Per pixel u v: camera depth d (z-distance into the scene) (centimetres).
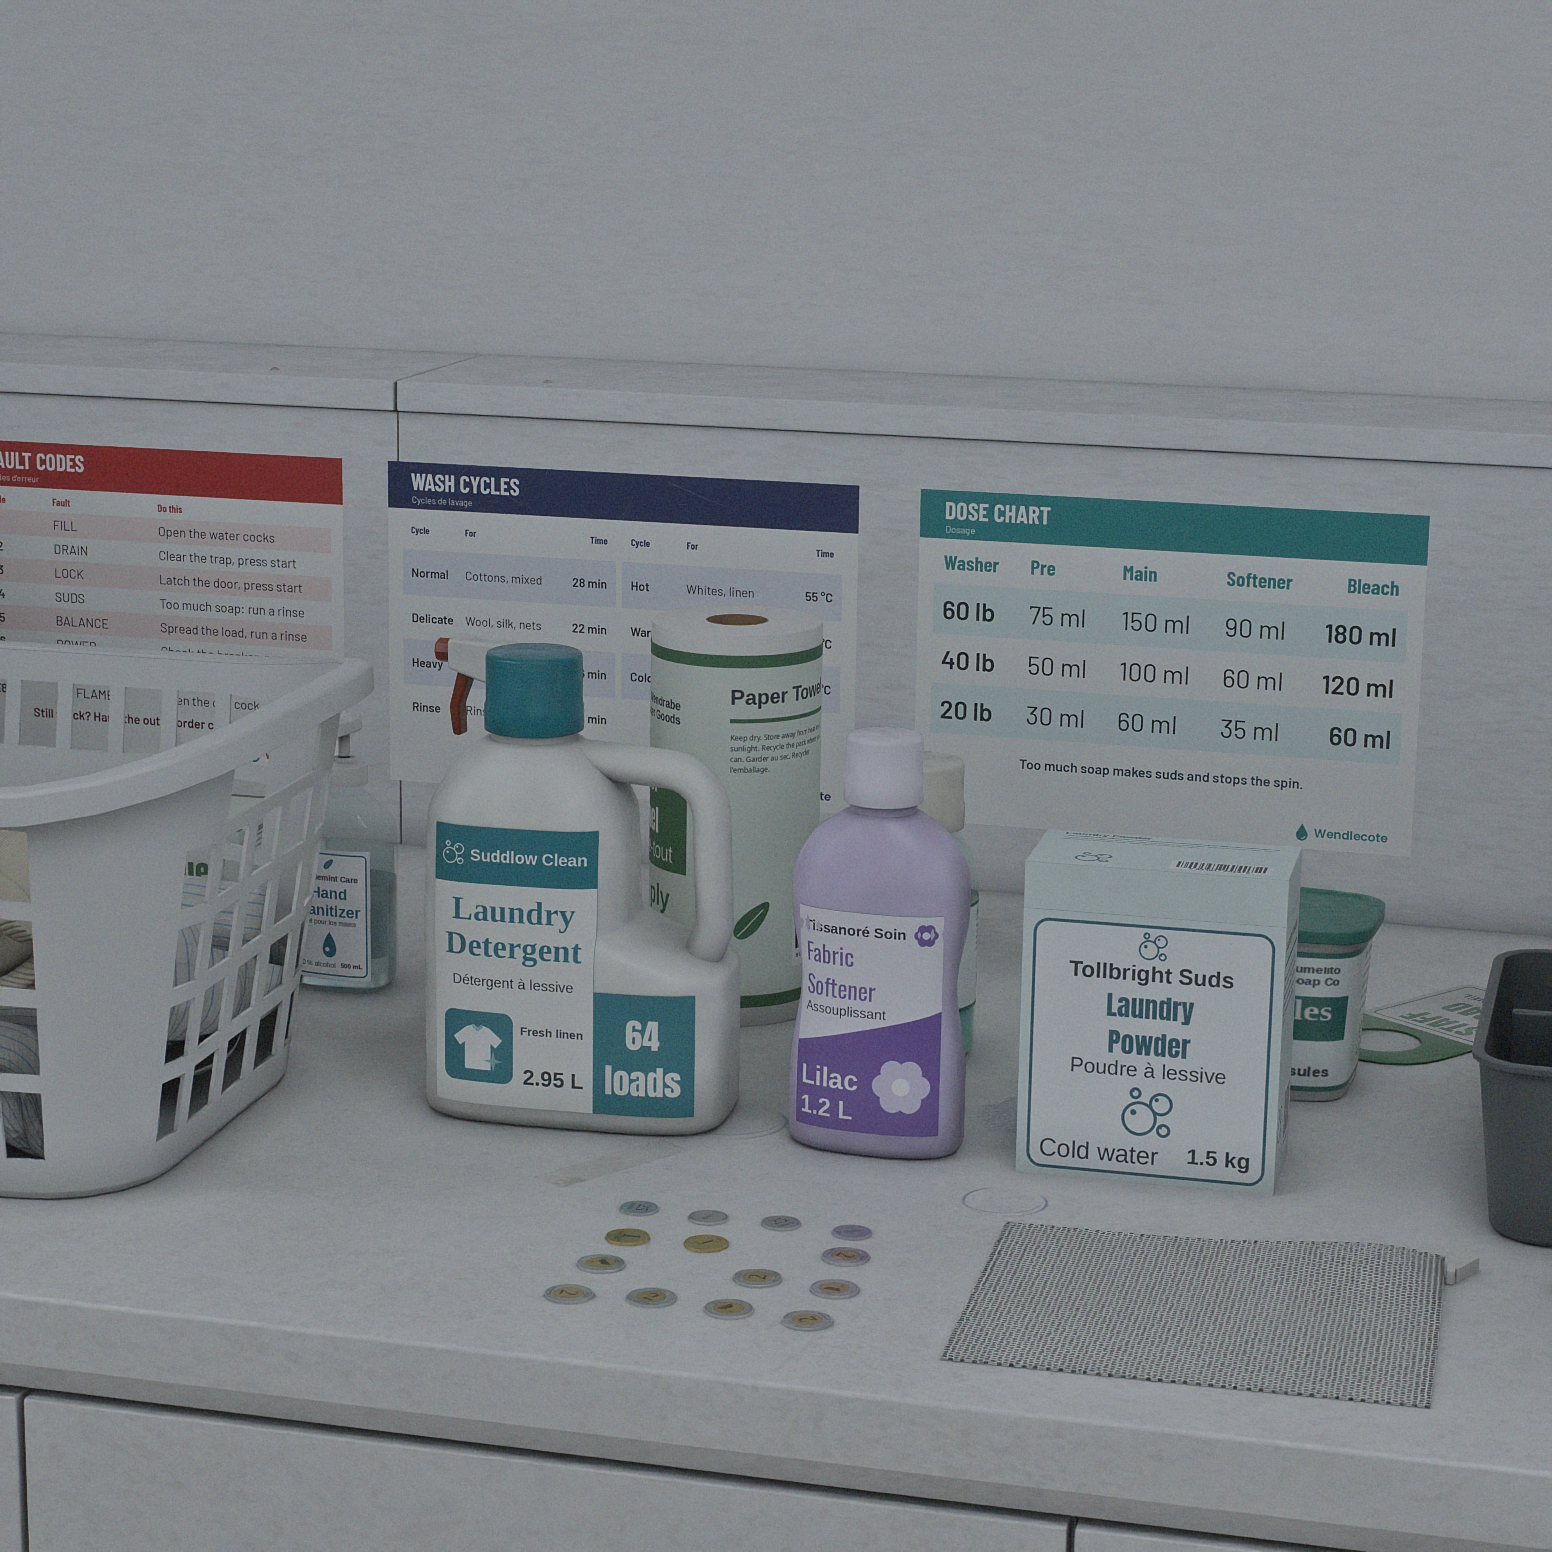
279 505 297.6
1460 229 290.1
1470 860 278.7
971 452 281.8
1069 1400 186.6
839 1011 222.5
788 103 301.9
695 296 307.5
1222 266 295.6
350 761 255.7
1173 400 287.3
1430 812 278.7
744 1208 214.6
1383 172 290.7
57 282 322.3
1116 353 299.4
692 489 288.2
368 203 313.2
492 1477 194.0
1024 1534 186.8
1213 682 280.8
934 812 239.5
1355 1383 188.9
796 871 222.7
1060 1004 218.9
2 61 319.1
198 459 298.6
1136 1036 218.2
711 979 225.8
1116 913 216.8
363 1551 197.0
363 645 298.4
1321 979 234.0
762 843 248.5
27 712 307.6
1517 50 286.0
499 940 226.0
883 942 220.5
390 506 295.1
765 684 246.0
